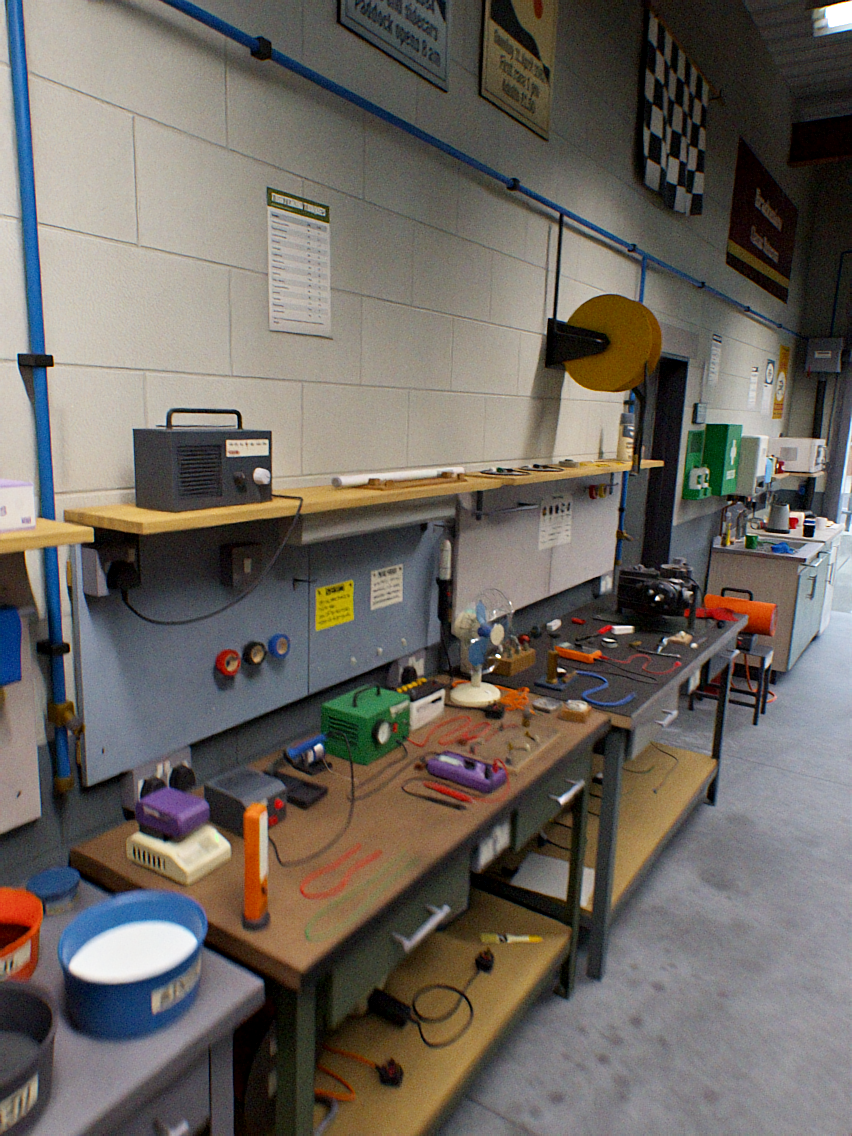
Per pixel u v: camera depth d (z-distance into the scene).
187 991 1.165
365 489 1.969
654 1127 2.039
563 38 2.777
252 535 1.814
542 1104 2.092
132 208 1.491
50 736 1.500
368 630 2.241
